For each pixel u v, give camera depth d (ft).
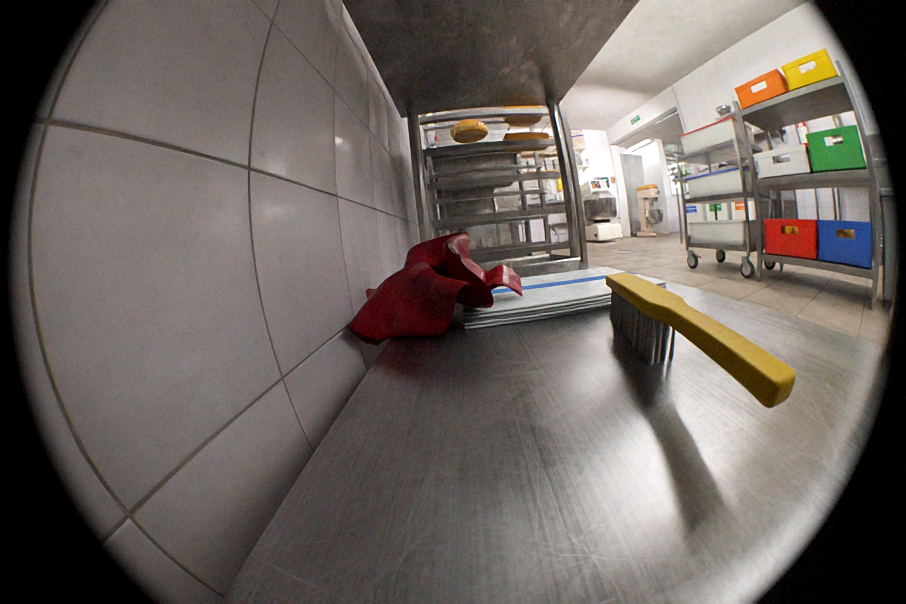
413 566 0.189
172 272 0.325
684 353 0.563
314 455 0.415
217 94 0.396
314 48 0.874
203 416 0.327
